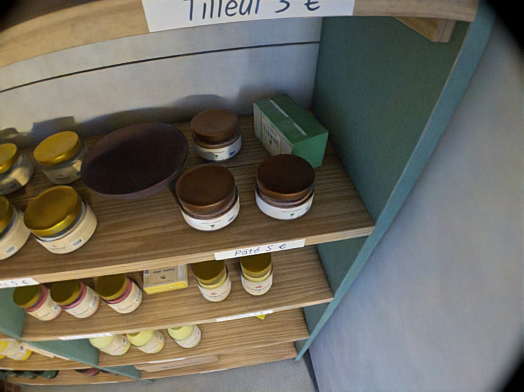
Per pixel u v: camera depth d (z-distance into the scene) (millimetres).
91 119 536
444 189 354
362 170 407
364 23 328
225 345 929
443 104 238
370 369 664
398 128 304
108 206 433
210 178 377
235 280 661
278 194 355
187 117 571
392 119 312
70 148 436
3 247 355
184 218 395
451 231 350
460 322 345
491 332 289
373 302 614
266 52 491
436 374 400
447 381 372
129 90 504
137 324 600
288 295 632
